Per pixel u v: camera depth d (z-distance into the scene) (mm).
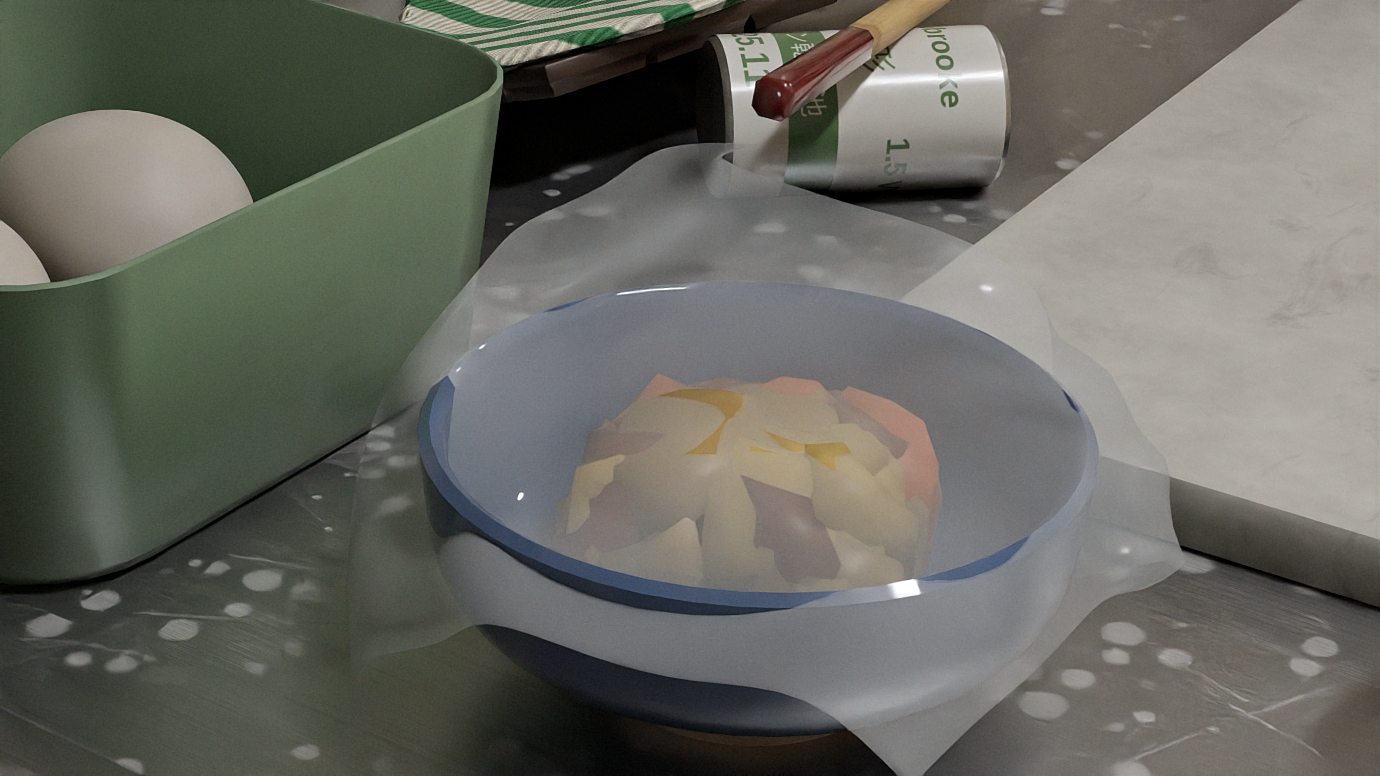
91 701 405
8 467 415
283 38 515
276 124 523
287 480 464
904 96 561
